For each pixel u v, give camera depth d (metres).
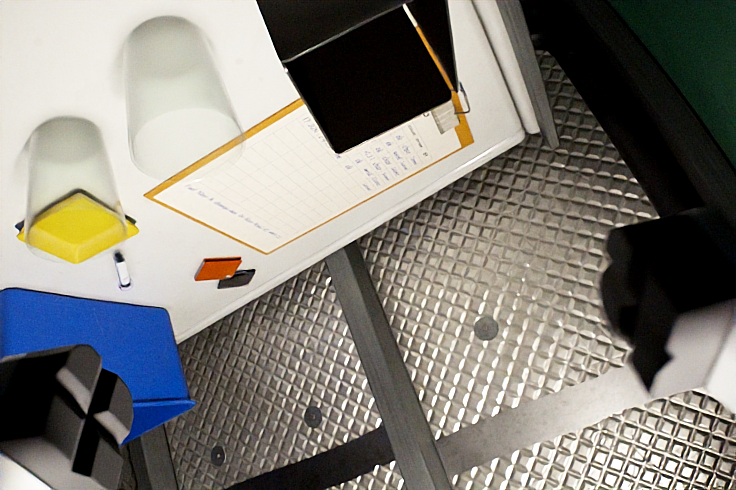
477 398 0.679
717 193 0.547
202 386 0.902
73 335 0.574
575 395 0.626
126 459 0.953
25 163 0.393
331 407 0.777
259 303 0.880
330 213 0.646
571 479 0.605
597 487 0.589
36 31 0.297
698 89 0.527
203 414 0.885
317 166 0.544
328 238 0.716
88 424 0.068
